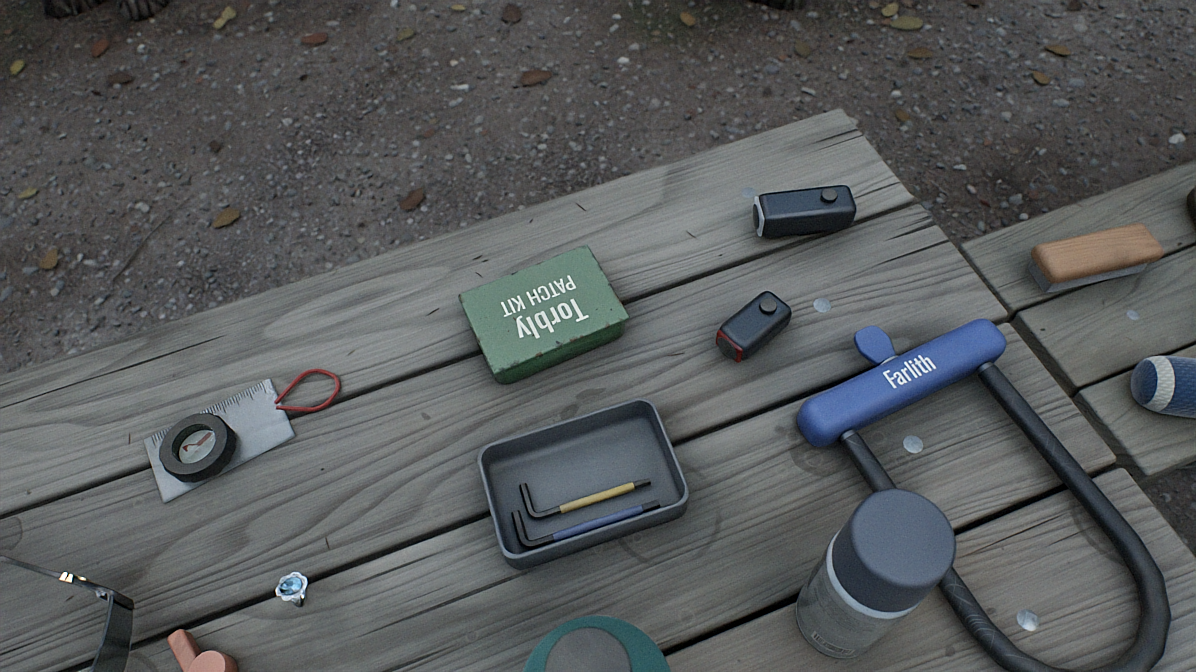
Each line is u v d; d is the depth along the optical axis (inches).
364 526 22.18
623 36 80.36
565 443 22.98
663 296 25.74
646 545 21.48
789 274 25.94
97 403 24.73
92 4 87.31
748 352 23.45
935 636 19.88
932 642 19.81
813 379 23.86
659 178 28.44
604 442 22.99
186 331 26.00
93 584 20.25
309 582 21.84
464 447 23.29
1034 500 22.36
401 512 22.34
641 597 20.76
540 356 23.69
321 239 68.27
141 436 24.04
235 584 21.51
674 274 26.17
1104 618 19.89
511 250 27.06
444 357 24.97
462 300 24.65
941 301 25.08
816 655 19.79
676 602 20.65
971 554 20.89
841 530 16.13
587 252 25.39
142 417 24.38
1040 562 20.69
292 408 24.03
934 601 20.32
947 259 25.92
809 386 23.77
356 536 22.04
